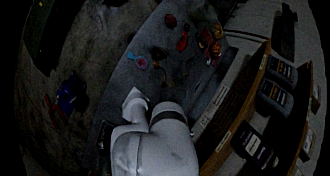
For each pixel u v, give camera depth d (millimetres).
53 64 707
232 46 735
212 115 640
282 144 231
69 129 1123
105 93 498
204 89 784
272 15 437
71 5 595
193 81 722
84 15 783
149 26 480
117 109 560
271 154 196
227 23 894
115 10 974
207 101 716
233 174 383
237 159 406
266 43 327
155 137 122
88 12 799
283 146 221
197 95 786
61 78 858
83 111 1196
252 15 646
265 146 228
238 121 325
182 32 563
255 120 412
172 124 142
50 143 879
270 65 304
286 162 136
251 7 681
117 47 1168
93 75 1131
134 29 1180
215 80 737
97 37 994
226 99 607
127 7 1027
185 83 699
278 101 236
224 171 427
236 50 682
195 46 631
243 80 560
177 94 703
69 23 689
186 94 736
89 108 1235
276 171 196
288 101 193
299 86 182
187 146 116
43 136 728
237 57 659
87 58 1015
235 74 625
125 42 1192
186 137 130
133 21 1134
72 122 1131
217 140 540
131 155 98
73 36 798
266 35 481
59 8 466
